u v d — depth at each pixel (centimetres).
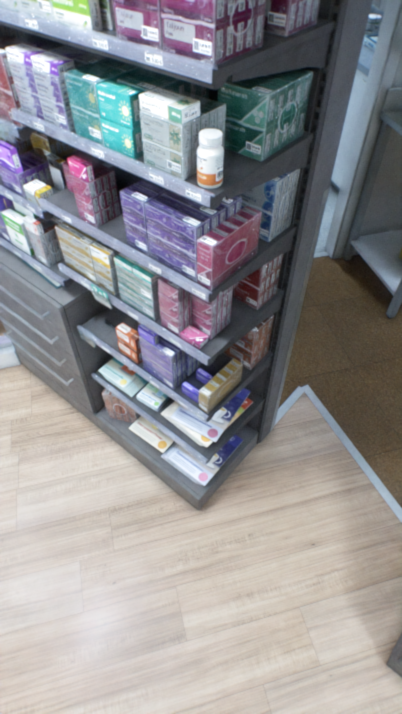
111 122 89.8
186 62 69.2
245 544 179.1
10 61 99.8
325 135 103.9
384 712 144.7
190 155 84.4
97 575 171.7
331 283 282.5
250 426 199.3
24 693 148.2
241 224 97.7
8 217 151.3
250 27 69.7
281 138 93.1
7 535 181.6
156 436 191.9
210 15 63.4
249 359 147.7
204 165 81.2
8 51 98.5
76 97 92.6
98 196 112.6
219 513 187.2
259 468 200.4
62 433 212.5
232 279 105.0
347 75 97.7
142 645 156.9
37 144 149.9
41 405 222.9
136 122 87.4
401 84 222.7
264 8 70.1
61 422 216.4
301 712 144.8
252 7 67.9
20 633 159.4
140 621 161.7
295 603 165.3
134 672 151.8
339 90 98.3
